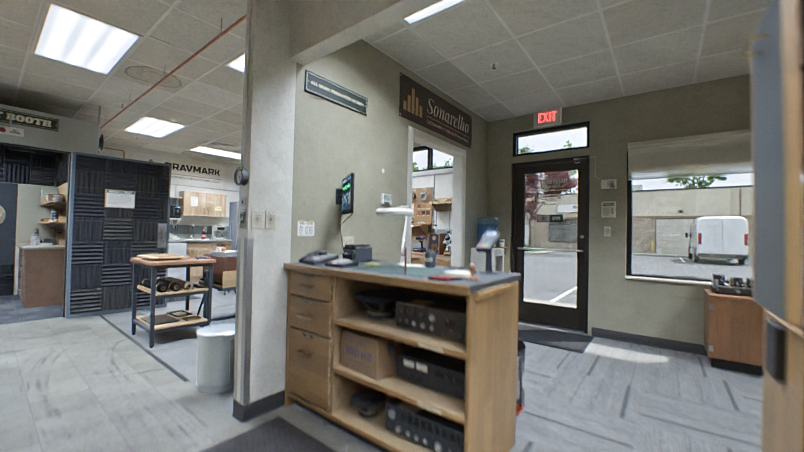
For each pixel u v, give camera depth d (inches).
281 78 86.89
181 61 126.33
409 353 72.04
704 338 127.38
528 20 98.15
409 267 81.78
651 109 142.95
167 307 190.89
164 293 129.37
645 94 144.39
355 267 80.58
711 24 96.71
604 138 153.59
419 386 67.72
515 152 181.42
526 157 175.20
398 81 125.06
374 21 72.08
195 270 276.61
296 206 90.68
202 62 127.05
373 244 114.66
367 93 112.08
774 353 38.41
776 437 40.11
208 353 92.73
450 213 201.84
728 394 97.00
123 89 152.76
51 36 109.20
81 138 166.52
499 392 65.60
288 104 88.58
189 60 114.42
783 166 35.10
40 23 101.61
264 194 83.39
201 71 134.48
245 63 83.55
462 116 164.17
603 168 153.51
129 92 156.15
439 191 207.02
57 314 167.83
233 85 147.18
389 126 121.08
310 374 80.95
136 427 75.32
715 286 119.45
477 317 57.64
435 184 208.95
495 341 63.85
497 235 73.38
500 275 70.80
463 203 164.32
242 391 79.43
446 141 152.54
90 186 166.72
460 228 163.77
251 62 81.71
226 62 126.45
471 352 55.92
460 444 60.16
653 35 103.39
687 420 82.96
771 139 39.01
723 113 128.65
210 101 166.42
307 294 82.54
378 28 74.57
